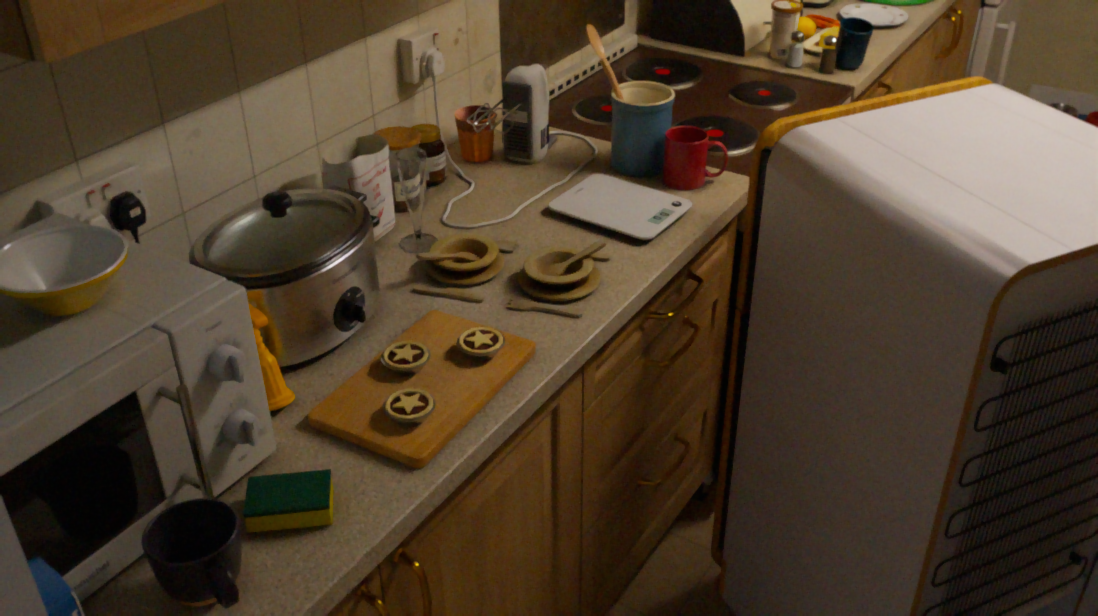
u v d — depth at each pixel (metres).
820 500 1.878
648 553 2.239
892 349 1.596
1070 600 2.110
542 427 1.628
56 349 1.116
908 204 1.541
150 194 1.574
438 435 1.376
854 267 1.631
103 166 1.490
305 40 1.754
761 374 1.955
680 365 2.072
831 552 1.887
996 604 1.940
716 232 1.927
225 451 1.275
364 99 1.922
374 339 1.592
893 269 1.550
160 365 1.147
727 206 1.946
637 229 1.837
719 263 2.091
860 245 1.605
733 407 2.092
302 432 1.410
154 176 1.571
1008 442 1.671
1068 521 1.856
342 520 1.272
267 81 1.708
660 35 2.706
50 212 1.408
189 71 1.570
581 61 2.506
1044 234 1.454
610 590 2.100
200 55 1.579
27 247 1.205
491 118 2.061
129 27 1.090
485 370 1.494
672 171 1.989
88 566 1.142
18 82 1.346
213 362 1.203
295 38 1.733
